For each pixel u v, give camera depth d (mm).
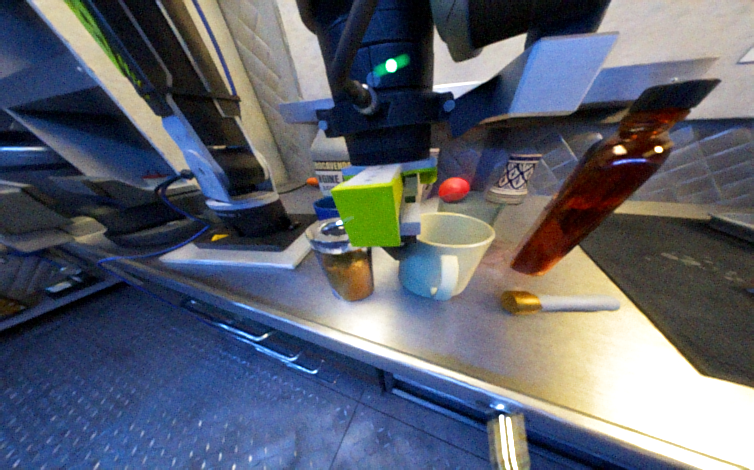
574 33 60
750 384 122
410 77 83
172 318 1067
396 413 675
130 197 276
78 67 342
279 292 210
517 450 106
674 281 207
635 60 319
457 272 134
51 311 1134
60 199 972
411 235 105
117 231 289
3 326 935
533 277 222
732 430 105
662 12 283
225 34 486
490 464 566
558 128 418
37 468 580
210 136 195
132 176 780
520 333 160
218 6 460
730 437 103
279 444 613
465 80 403
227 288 218
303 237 307
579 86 66
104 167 713
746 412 112
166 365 841
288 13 420
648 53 310
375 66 79
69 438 638
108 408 708
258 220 269
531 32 64
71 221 239
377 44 76
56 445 624
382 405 697
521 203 454
